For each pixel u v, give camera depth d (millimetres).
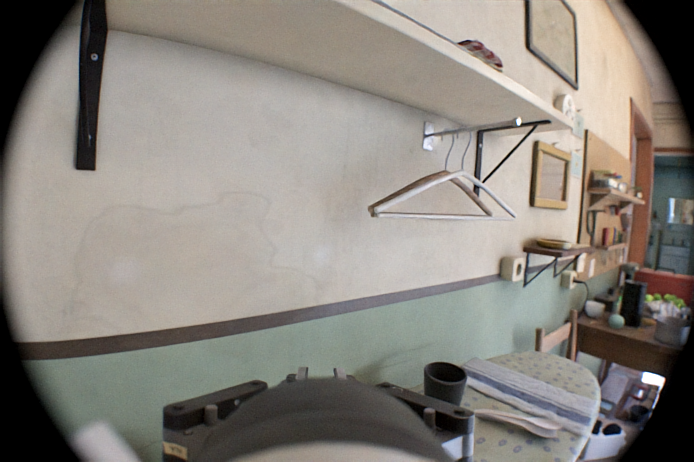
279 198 493
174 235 411
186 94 400
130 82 359
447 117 693
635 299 1176
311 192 525
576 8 1174
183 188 412
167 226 405
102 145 350
